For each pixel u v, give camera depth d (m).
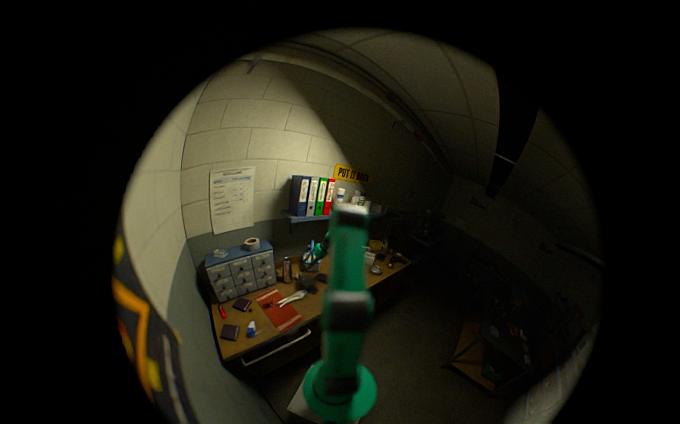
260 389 0.900
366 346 1.708
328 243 0.958
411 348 1.784
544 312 1.777
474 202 3.121
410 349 1.768
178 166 0.205
